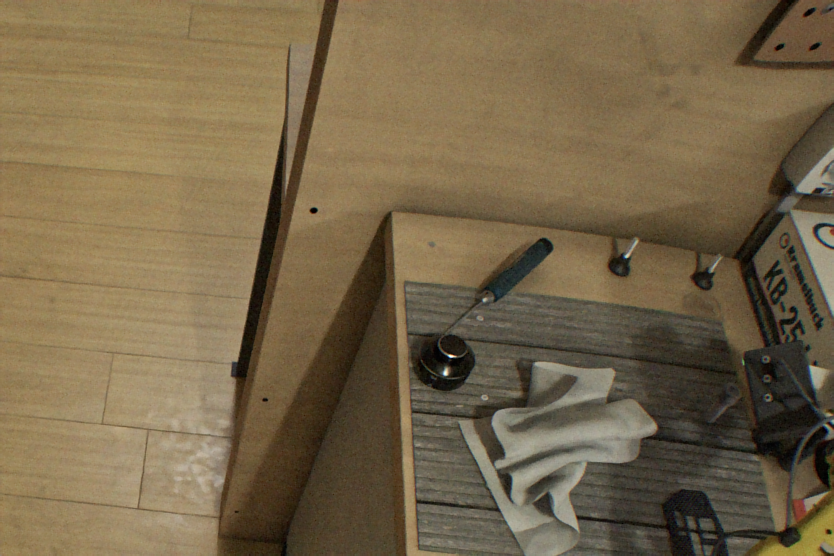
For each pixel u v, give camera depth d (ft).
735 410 2.522
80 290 6.495
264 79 7.741
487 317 2.700
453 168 2.808
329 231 3.117
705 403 2.534
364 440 3.272
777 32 2.117
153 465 5.713
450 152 2.755
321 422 4.172
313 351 3.713
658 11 2.188
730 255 2.900
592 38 2.310
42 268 6.608
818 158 2.356
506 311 2.712
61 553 5.392
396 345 2.662
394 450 2.545
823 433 2.246
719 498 2.368
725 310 2.735
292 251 3.224
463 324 2.686
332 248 3.186
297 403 4.060
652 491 2.382
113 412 5.931
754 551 1.659
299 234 3.147
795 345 1.880
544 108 2.553
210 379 6.067
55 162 7.202
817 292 2.384
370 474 3.110
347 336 3.601
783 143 2.463
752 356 1.942
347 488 3.492
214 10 8.293
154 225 6.830
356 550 3.206
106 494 5.602
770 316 2.624
